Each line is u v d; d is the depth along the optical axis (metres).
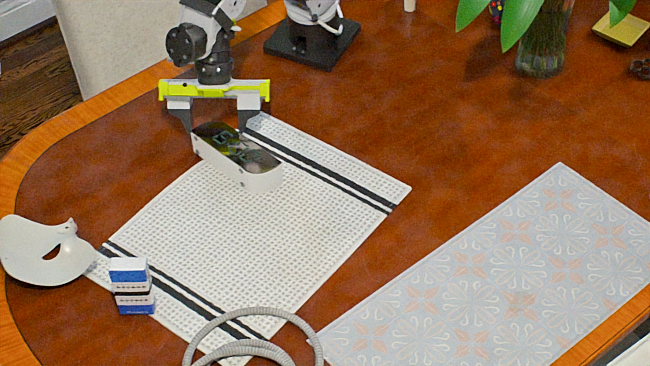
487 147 1.987
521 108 2.056
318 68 2.140
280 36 2.186
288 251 1.825
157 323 1.732
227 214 1.883
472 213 1.879
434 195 1.909
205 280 1.786
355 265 1.805
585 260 1.803
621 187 1.914
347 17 2.249
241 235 1.850
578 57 2.153
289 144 1.996
